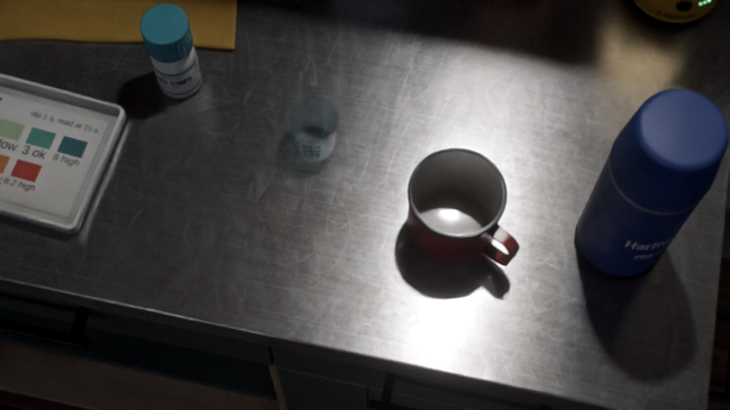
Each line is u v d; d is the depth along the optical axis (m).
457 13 1.170
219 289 1.046
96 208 1.080
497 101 1.127
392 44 1.155
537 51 1.151
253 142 1.109
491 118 1.120
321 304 1.041
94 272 1.053
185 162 1.100
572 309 1.038
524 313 1.037
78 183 1.086
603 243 0.992
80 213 1.059
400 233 1.069
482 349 1.023
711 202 1.082
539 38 1.157
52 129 1.110
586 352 1.022
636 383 1.010
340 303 1.041
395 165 1.098
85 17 1.163
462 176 1.060
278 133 1.113
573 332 1.029
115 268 1.055
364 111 1.123
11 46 1.154
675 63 1.145
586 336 1.028
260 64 1.145
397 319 1.035
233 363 1.522
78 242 1.066
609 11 1.171
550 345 1.024
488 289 1.046
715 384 1.927
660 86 1.134
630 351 1.022
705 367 1.016
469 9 1.172
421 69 1.142
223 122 1.118
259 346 1.154
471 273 1.053
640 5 1.157
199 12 1.166
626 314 1.036
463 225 1.070
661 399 1.004
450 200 1.081
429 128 1.115
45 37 1.152
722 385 1.926
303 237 1.068
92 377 1.822
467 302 1.041
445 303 1.041
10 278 1.051
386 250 1.062
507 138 1.110
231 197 1.085
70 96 1.113
